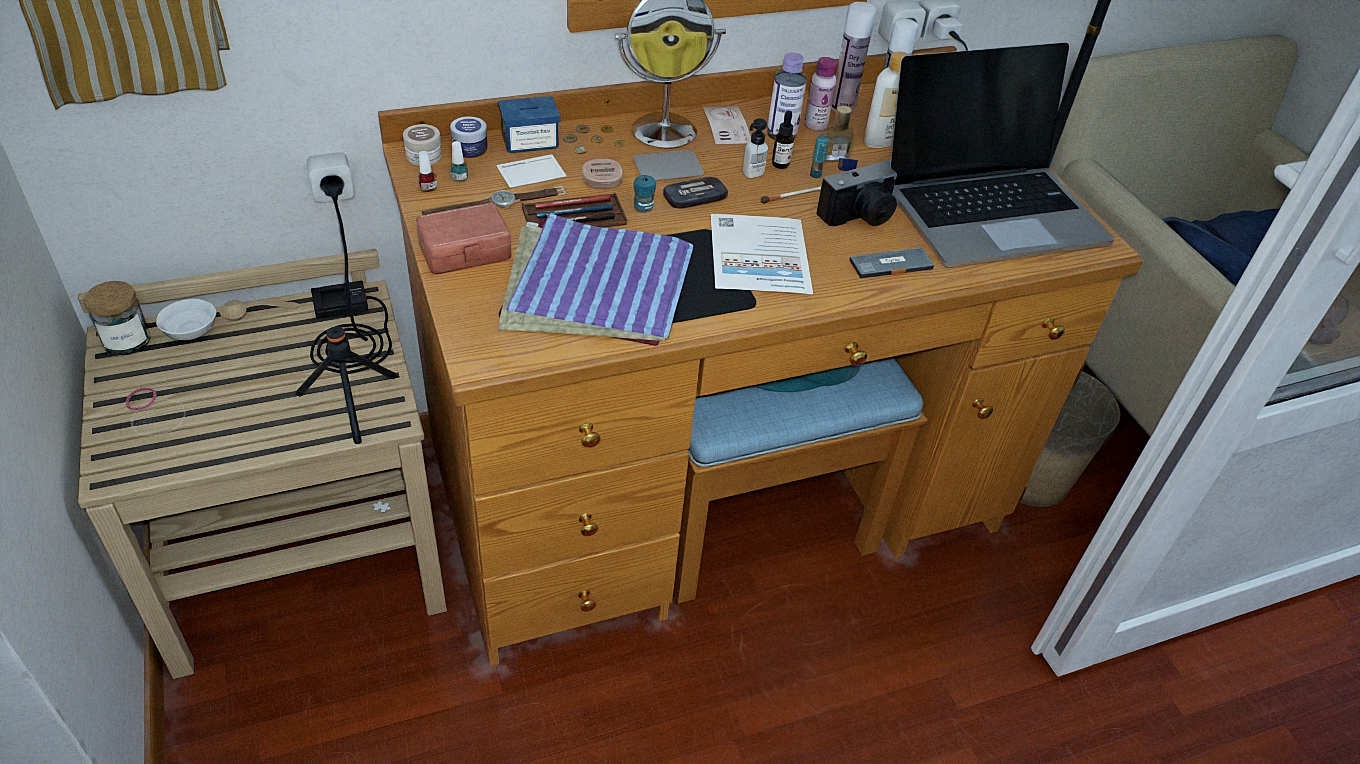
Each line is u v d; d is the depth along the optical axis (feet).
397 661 6.359
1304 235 4.262
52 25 4.735
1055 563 7.208
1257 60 7.430
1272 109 7.739
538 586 5.859
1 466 4.350
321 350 5.883
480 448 4.929
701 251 5.379
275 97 5.576
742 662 6.506
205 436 5.373
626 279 5.118
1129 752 6.246
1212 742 6.327
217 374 5.699
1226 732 6.380
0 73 5.045
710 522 7.266
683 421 5.291
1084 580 6.075
